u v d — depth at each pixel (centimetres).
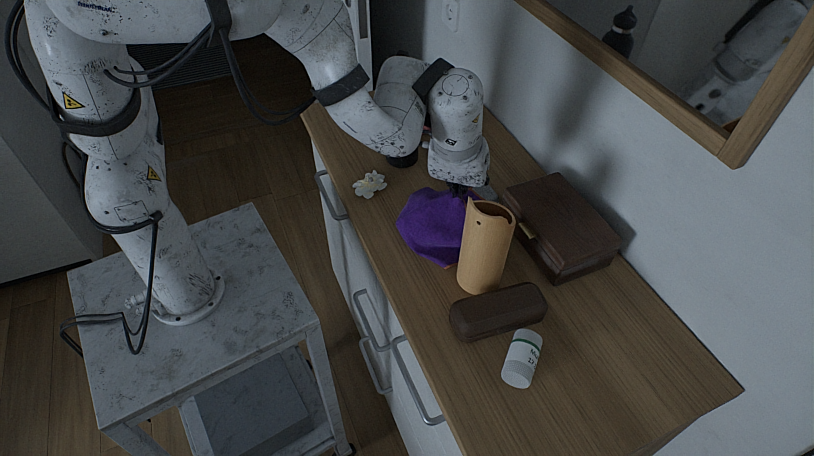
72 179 182.6
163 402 75.6
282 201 212.3
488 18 113.7
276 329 82.6
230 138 240.2
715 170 70.4
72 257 174.9
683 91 70.1
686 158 74.4
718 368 78.7
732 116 64.4
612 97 84.8
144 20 42.9
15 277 170.9
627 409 73.8
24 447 142.6
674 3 67.4
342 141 114.9
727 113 64.9
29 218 157.8
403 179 106.7
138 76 62.4
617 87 83.1
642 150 82.0
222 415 118.7
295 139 241.0
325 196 112.8
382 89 64.7
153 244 65.4
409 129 62.5
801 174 59.7
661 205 81.6
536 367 78.0
